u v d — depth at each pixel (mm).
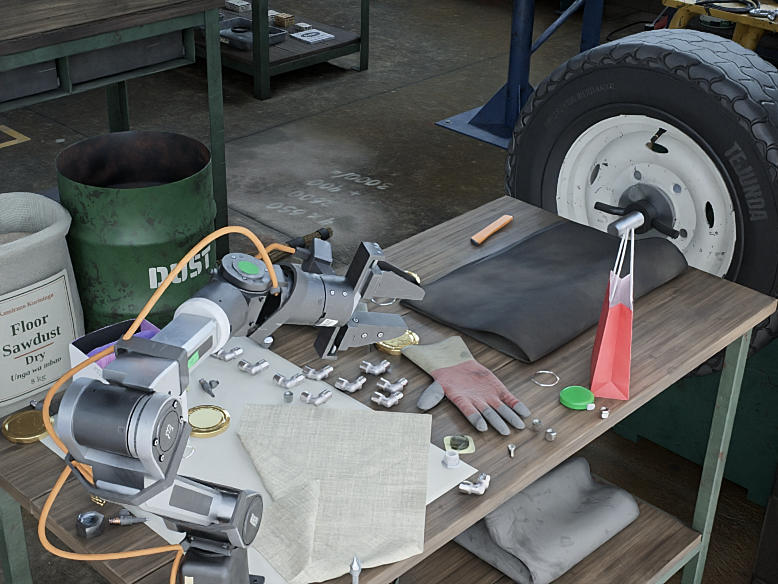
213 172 3662
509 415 1654
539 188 2621
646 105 2355
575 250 2111
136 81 5357
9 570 1695
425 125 4949
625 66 2352
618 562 2149
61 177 3005
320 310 1270
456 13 6494
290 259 3836
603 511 2175
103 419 1007
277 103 5144
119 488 1048
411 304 1936
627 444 2980
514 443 1619
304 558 1382
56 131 4787
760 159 2212
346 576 1379
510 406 1681
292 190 4324
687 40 2341
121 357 1061
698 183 2374
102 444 1015
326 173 4471
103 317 3125
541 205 2630
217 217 3742
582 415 1682
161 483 1034
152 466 1016
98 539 1425
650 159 2444
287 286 1246
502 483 1540
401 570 1414
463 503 1502
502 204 2320
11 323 2868
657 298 1995
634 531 2226
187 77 5424
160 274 3066
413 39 6040
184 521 1221
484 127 4923
